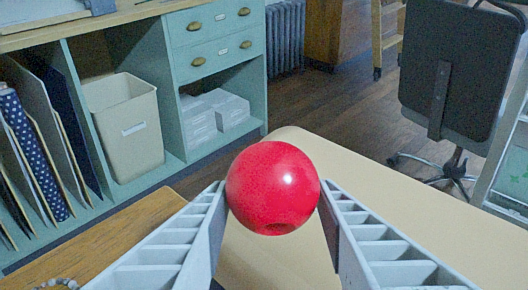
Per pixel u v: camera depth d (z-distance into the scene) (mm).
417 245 83
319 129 2381
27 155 1395
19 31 1192
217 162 2110
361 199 211
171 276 75
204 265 91
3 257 1443
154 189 1869
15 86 1708
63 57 1295
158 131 1800
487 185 943
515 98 815
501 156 858
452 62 1267
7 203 1593
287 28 2730
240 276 237
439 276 74
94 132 1464
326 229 114
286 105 2657
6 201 1588
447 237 186
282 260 212
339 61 3012
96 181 1638
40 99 1435
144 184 1790
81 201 1645
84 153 1593
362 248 84
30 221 1461
